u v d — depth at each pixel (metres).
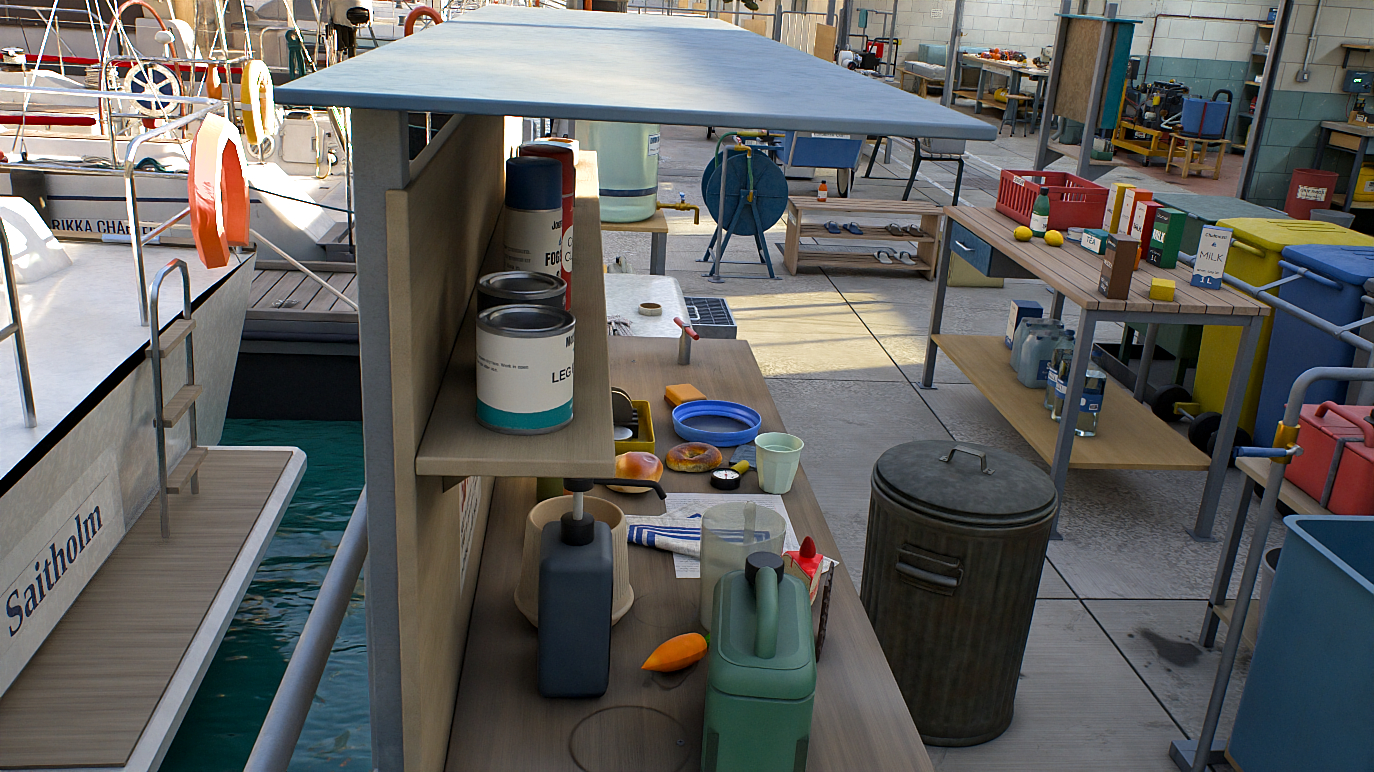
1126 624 3.332
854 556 3.623
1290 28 9.133
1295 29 9.140
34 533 2.839
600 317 1.403
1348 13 9.134
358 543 1.443
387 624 1.043
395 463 0.978
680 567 1.748
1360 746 2.185
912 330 6.059
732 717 1.181
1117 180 11.616
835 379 5.231
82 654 3.037
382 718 1.078
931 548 2.577
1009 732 2.809
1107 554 3.746
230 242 4.329
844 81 1.169
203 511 3.841
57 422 2.869
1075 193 4.802
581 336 1.326
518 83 0.941
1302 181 9.076
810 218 8.753
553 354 1.023
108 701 2.857
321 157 9.157
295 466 4.285
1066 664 3.112
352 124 0.886
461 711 1.381
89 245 4.664
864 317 6.238
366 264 0.925
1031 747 2.758
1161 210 4.027
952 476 2.645
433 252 1.069
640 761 1.315
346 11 8.990
